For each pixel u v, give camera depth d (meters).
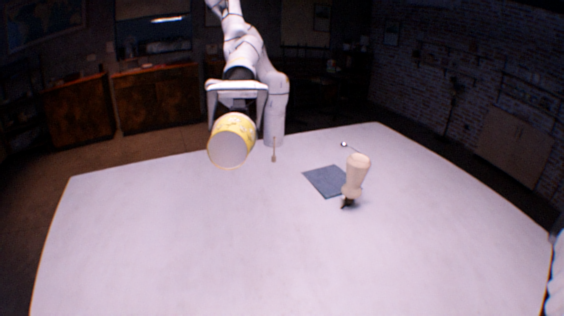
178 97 3.010
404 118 4.117
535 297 0.288
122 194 0.709
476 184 0.828
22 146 2.094
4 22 1.334
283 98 0.959
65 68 2.313
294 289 0.467
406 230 0.618
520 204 1.748
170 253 0.528
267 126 1.017
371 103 4.853
